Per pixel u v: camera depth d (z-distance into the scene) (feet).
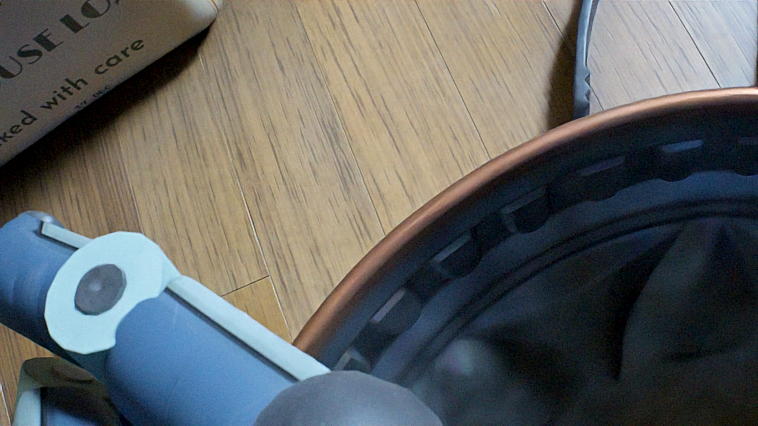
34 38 0.817
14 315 0.261
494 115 0.911
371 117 0.941
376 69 0.957
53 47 0.847
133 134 1.005
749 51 0.868
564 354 0.774
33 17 0.788
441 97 0.930
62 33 0.836
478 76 0.928
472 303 0.674
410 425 0.193
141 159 0.992
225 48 1.011
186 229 0.951
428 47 0.951
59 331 0.232
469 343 0.699
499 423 0.755
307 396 0.194
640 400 0.786
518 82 0.916
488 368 0.710
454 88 0.930
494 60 0.929
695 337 0.755
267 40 1.000
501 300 0.692
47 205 1.006
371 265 0.553
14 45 0.808
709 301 0.724
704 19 0.890
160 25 0.916
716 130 0.563
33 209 1.010
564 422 0.790
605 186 0.621
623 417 0.786
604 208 0.654
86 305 0.234
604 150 0.574
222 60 1.006
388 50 0.961
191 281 0.239
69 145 1.024
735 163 0.606
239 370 0.208
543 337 0.738
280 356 0.212
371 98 0.948
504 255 0.659
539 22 0.931
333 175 0.931
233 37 1.013
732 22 0.882
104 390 0.284
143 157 0.992
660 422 0.778
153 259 0.241
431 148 0.915
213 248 0.937
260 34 1.005
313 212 0.923
